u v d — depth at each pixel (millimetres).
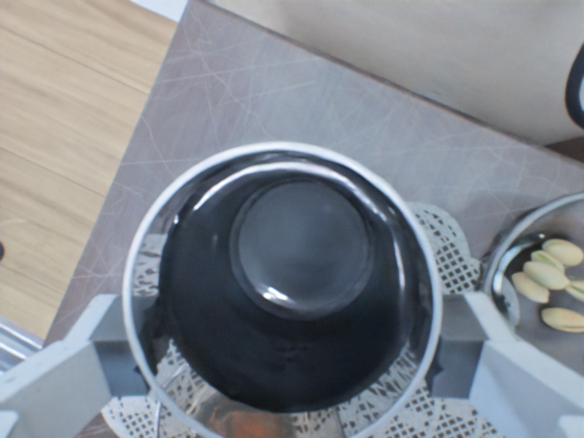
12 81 693
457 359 83
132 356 85
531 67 325
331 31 427
